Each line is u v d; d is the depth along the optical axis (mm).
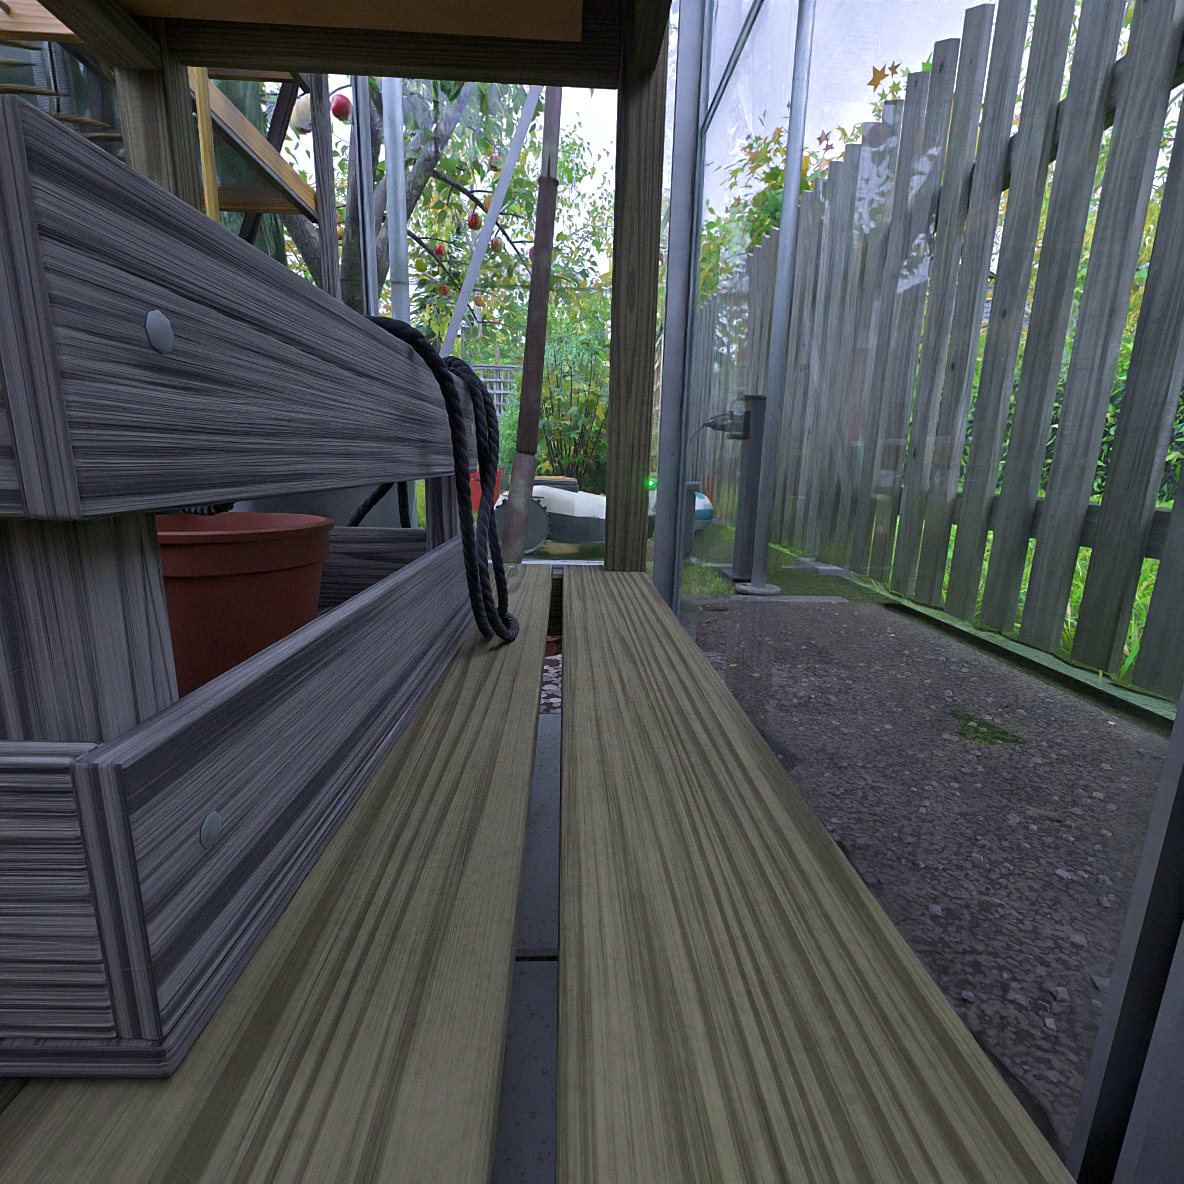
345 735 207
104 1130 115
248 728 147
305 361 172
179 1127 116
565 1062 130
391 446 249
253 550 248
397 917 169
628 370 653
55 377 93
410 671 284
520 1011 392
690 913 174
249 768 147
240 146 913
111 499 103
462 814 219
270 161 1014
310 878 184
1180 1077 123
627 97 598
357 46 589
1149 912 127
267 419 152
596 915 172
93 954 115
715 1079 127
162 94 580
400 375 259
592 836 208
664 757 264
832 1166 112
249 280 143
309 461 176
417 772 247
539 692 344
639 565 700
